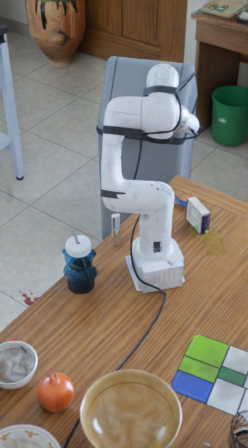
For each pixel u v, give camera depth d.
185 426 1.251
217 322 1.462
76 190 3.112
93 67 4.199
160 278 1.519
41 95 3.907
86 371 1.363
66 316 1.490
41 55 4.371
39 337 1.441
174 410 1.211
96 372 1.360
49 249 2.772
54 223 2.914
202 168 3.232
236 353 1.389
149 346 1.412
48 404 1.242
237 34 2.882
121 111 1.407
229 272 1.592
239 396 1.301
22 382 1.284
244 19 2.825
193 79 2.353
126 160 2.458
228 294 1.531
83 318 1.483
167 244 1.515
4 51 2.737
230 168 3.225
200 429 1.245
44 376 1.356
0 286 2.599
